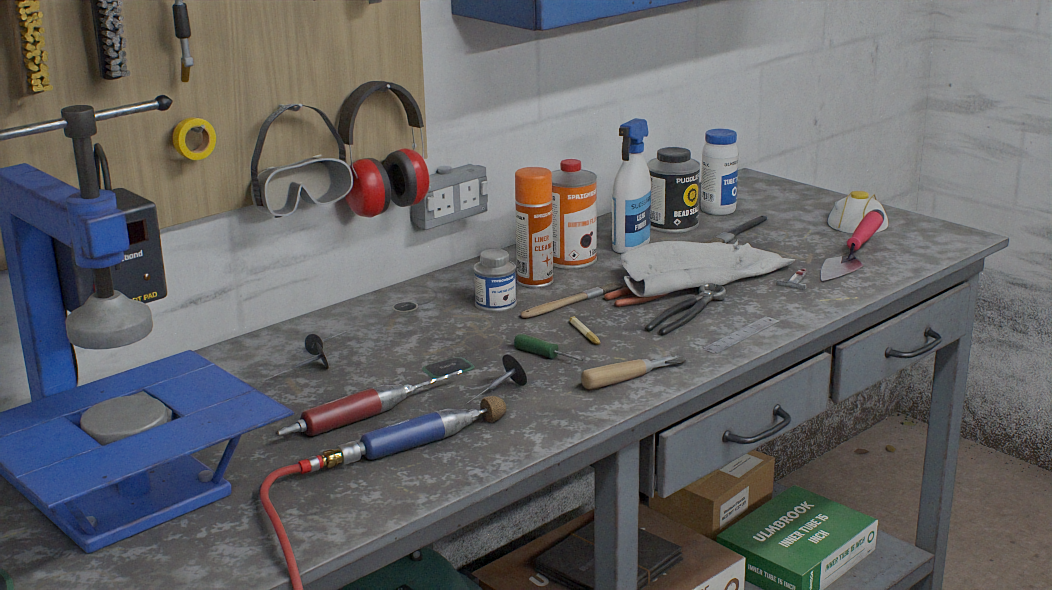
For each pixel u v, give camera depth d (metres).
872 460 3.561
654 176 2.587
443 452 1.817
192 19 1.965
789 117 3.074
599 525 2.042
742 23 2.865
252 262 2.177
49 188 1.631
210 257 2.120
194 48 1.980
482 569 2.549
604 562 2.058
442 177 2.354
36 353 1.770
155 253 1.787
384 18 2.199
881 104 3.322
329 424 1.861
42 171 1.700
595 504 2.035
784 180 2.907
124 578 1.553
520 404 1.945
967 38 3.331
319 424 1.850
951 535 3.221
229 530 1.645
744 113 2.955
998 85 3.303
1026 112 3.268
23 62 1.771
